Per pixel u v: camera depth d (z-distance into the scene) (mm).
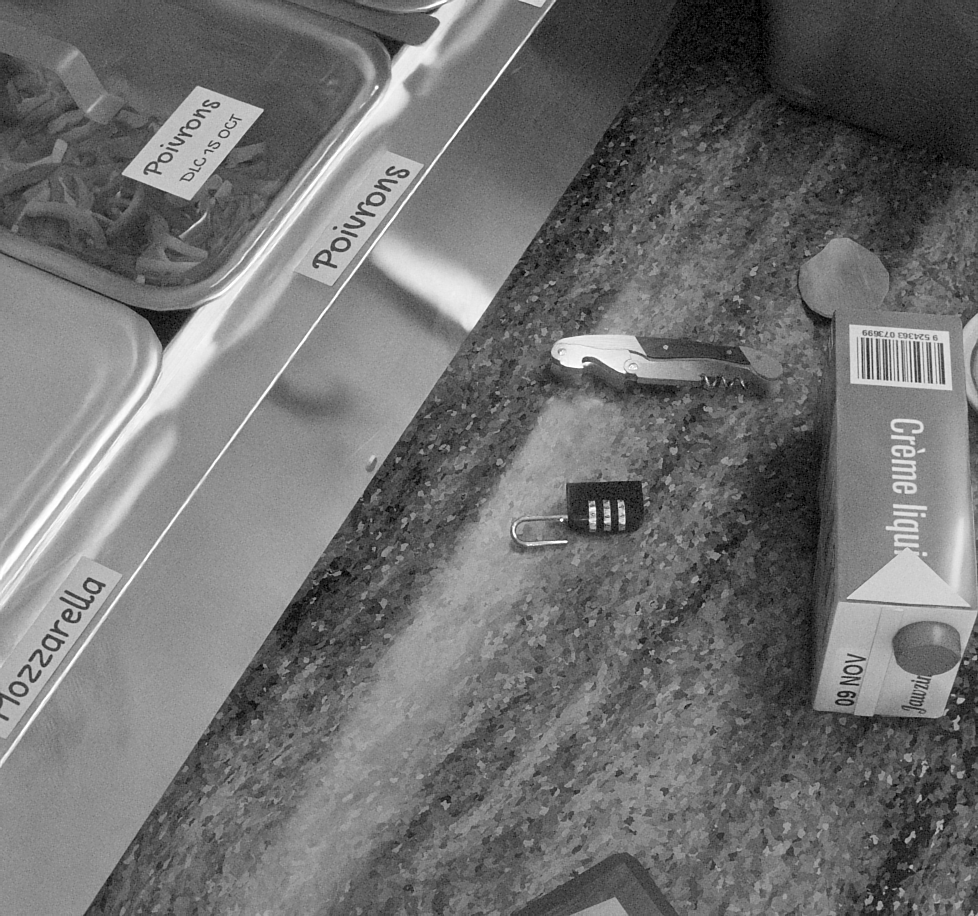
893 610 838
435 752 907
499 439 1011
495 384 1031
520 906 861
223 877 870
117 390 732
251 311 781
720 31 1189
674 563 966
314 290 787
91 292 761
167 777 806
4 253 780
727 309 1060
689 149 1130
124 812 778
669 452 1005
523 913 858
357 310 810
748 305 1061
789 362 1038
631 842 879
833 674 885
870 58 1083
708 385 1019
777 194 1109
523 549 971
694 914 858
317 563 968
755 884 866
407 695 924
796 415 1018
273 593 840
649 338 1027
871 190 1111
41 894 732
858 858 872
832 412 910
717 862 873
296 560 851
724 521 980
